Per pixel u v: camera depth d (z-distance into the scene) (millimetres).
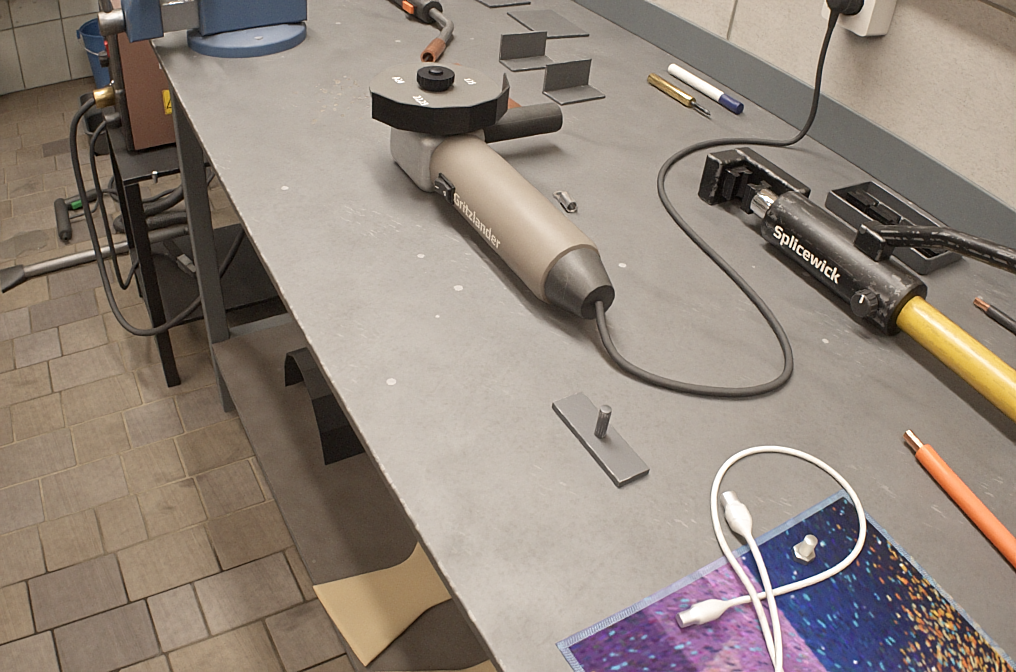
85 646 1253
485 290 656
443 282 660
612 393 575
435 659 1112
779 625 426
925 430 570
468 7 1239
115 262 1648
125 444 1615
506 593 440
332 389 563
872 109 887
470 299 645
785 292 694
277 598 1380
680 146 902
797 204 709
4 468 1523
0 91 2908
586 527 481
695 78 1043
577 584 449
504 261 669
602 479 512
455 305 638
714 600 433
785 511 501
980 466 544
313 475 1354
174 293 1777
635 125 935
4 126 2704
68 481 1522
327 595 1164
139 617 1313
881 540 485
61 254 2111
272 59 1011
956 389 611
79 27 2940
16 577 1333
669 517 491
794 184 749
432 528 471
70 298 1968
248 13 1016
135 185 1438
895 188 876
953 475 517
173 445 1630
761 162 779
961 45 760
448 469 507
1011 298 728
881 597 451
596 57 1105
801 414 573
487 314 632
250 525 1497
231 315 1971
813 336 648
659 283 686
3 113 2790
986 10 721
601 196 793
